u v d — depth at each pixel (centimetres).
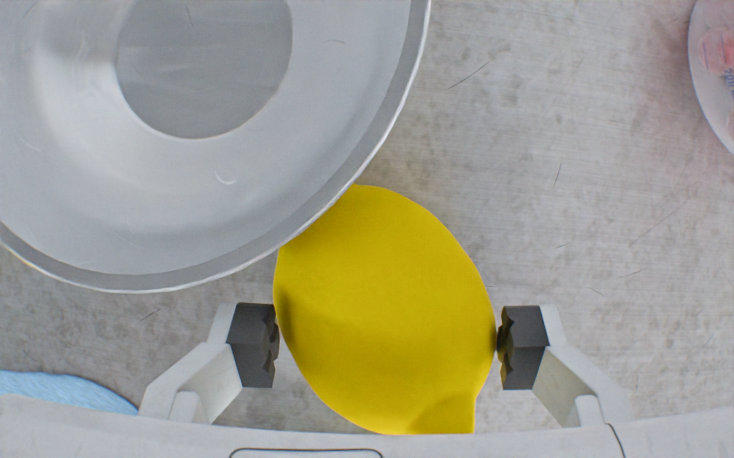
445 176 19.7
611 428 9.9
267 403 20.7
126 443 9.6
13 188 14.9
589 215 19.8
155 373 20.7
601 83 19.2
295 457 9.6
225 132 19.5
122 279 13.5
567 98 19.3
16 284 20.4
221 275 13.3
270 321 14.3
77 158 18.0
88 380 20.7
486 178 19.7
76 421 10.0
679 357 20.3
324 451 9.8
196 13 19.0
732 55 15.6
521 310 14.0
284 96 19.1
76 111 18.3
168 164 19.0
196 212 17.8
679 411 20.6
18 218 14.1
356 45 17.4
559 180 19.7
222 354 13.0
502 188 19.7
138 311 20.4
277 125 18.8
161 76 19.3
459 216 19.8
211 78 19.3
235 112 19.4
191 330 20.5
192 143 19.4
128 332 20.5
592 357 20.3
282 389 20.6
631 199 19.7
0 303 20.6
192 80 19.3
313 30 18.5
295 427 20.8
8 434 9.4
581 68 19.2
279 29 19.1
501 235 19.9
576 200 19.7
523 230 19.9
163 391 11.7
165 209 18.0
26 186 15.6
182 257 14.6
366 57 17.0
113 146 18.7
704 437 9.2
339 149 16.0
